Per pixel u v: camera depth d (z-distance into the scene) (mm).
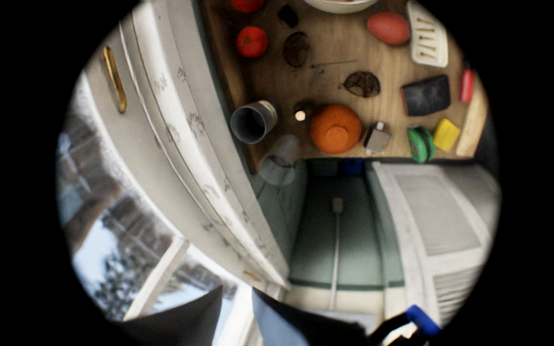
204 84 189
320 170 1178
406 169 1017
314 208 1038
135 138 136
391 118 247
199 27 160
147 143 154
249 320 387
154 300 131
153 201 165
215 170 187
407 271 439
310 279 637
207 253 259
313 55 222
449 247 428
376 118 260
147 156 156
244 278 379
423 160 219
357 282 555
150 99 131
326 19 167
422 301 303
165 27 79
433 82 144
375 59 189
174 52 102
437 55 122
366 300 467
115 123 106
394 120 247
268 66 258
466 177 684
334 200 1005
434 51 121
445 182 751
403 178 956
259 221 377
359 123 263
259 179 416
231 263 330
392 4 102
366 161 1217
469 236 383
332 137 269
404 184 897
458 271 309
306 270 683
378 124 253
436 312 238
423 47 128
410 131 231
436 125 208
